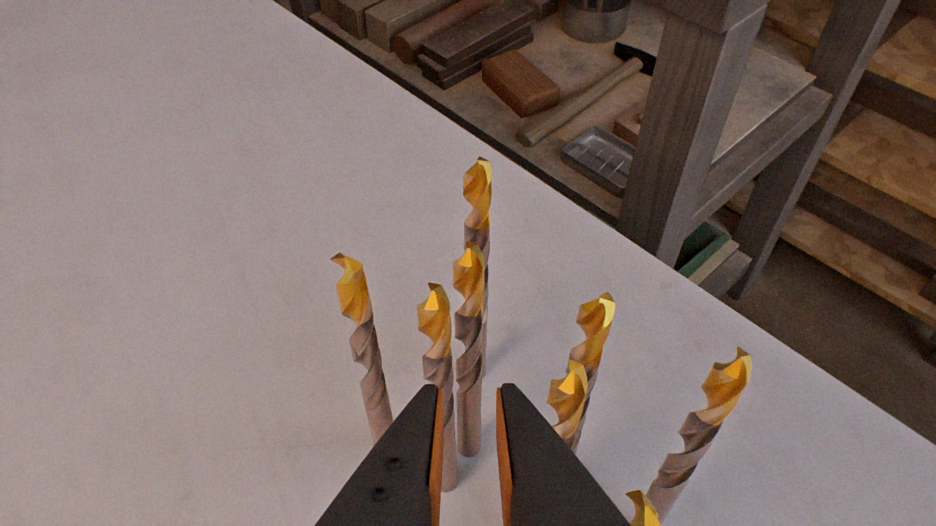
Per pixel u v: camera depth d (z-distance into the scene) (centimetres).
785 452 29.7
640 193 72.8
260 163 42.2
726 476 29.0
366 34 103.1
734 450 29.7
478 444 29.0
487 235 24.7
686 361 32.7
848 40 91.0
